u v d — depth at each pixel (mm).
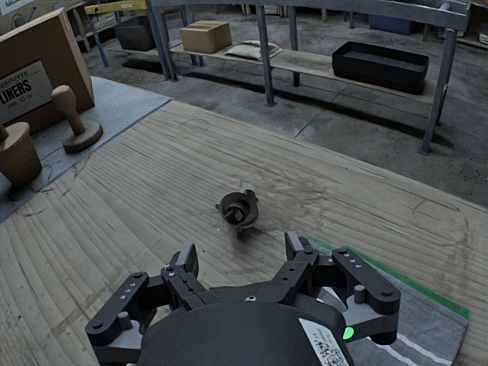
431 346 203
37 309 273
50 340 245
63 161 484
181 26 4535
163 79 2899
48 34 496
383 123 1895
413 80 1488
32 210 397
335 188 360
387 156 1653
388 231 303
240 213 302
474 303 224
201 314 80
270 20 4084
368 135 1818
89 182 429
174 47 2684
